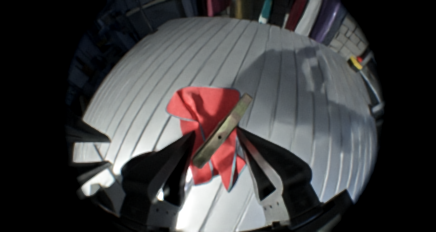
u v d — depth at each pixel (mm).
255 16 862
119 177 166
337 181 137
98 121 239
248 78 263
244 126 223
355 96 223
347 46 539
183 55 326
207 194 159
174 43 374
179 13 710
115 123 230
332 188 130
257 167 73
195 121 203
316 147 178
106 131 225
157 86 273
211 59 304
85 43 1136
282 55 304
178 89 258
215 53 317
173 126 219
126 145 202
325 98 227
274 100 233
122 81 307
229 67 284
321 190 139
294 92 239
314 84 248
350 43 484
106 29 850
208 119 210
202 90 253
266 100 233
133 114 239
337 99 228
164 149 65
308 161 168
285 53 309
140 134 215
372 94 444
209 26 425
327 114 207
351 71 281
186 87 260
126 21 822
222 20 456
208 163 182
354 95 225
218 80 265
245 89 248
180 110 223
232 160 177
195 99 229
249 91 246
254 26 409
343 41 546
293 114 214
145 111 240
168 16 740
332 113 206
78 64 1139
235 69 279
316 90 239
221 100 237
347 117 196
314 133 193
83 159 173
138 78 303
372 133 152
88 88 1146
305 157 172
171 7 639
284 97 234
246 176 170
